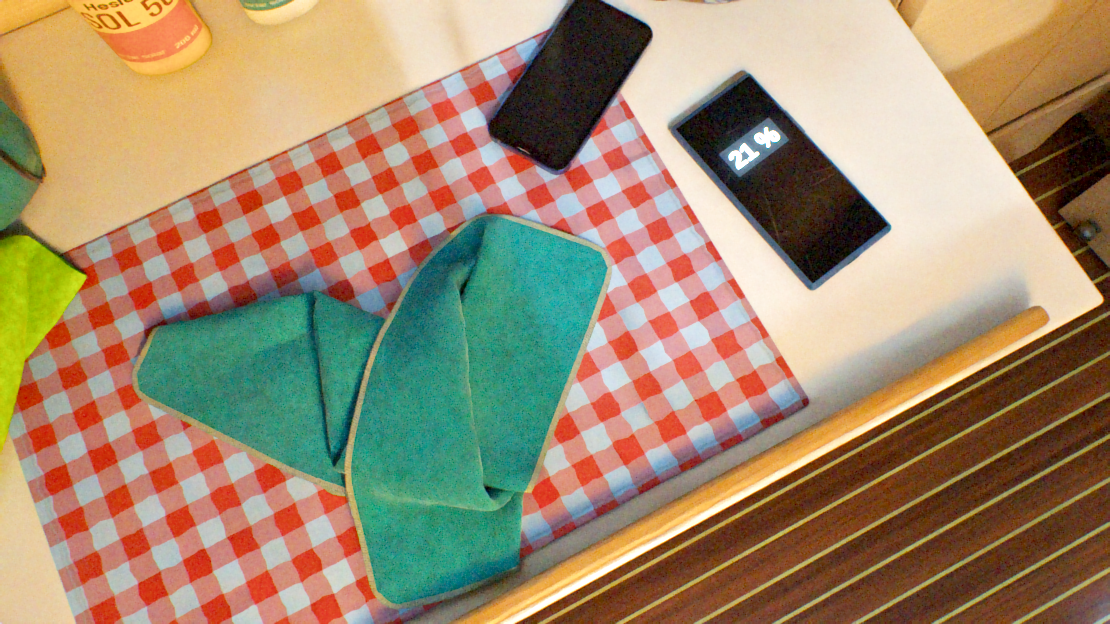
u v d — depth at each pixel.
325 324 0.567
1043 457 1.330
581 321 0.587
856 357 0.581
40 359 0.588
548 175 0.617
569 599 1.287
